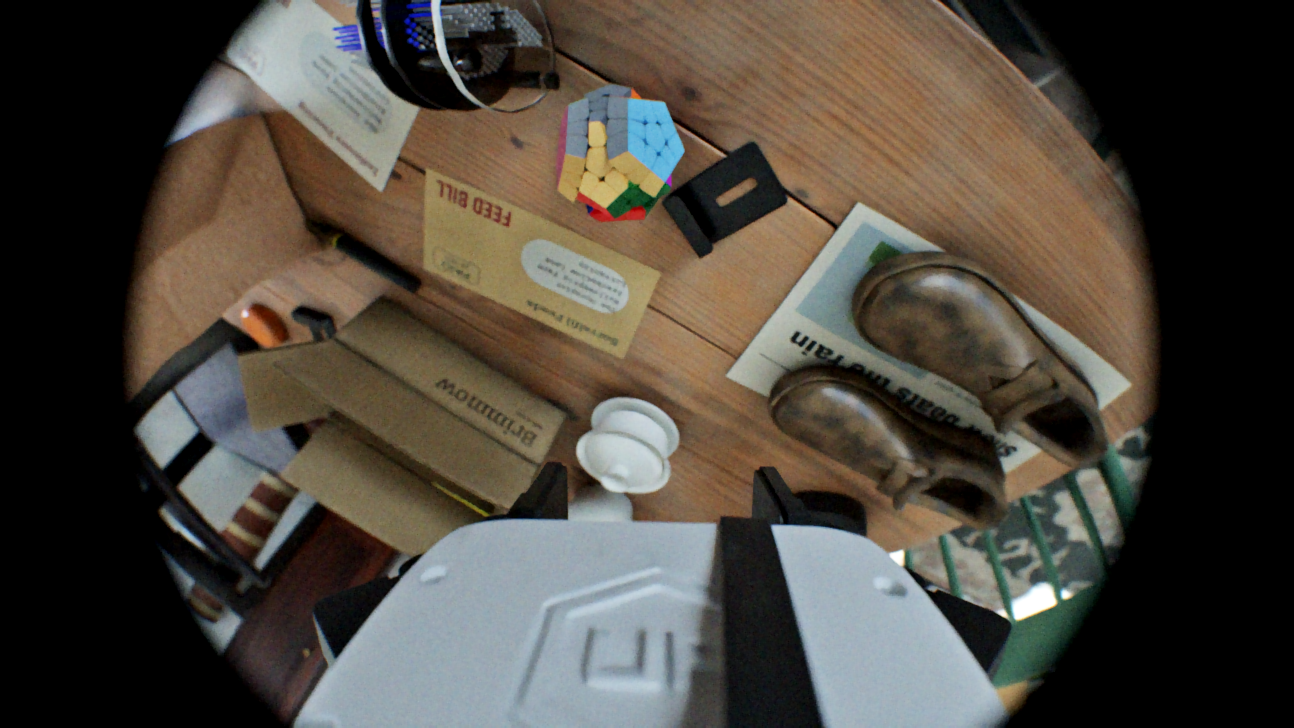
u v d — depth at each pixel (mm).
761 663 52
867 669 56
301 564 1556
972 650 82
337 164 390
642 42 272
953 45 226
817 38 245
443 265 432
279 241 426
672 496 577
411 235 421
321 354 393
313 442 520
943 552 604
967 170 265
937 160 267
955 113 248
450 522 556
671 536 92
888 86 250
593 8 265
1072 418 314
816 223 315
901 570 81
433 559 84
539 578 77
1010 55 723
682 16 257
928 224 293
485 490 384
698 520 597
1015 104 233
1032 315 305
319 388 355
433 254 427
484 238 398
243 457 1254
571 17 272
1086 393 279
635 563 82
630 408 479
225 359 885
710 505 567
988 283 281
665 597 74
